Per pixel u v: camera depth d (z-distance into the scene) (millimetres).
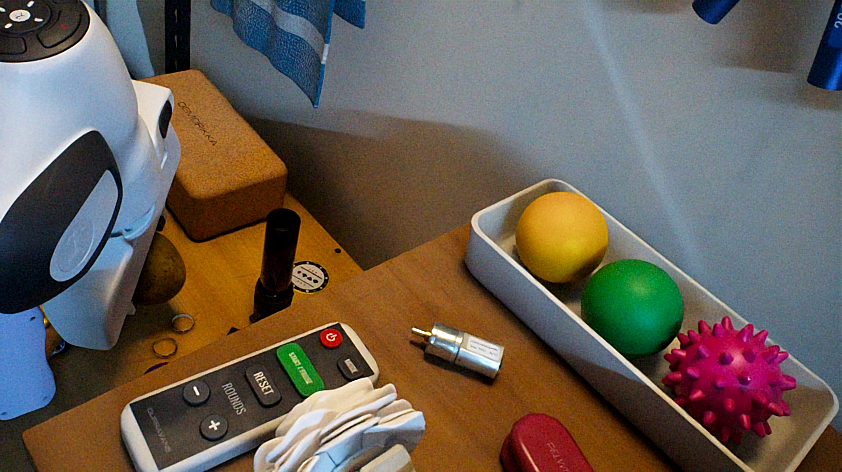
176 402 358
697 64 499
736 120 491
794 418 448
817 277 484
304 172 951
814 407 436
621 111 557
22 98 372
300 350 394
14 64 367
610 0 534
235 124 848
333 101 848
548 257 464
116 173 429
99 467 342
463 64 669
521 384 434
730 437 433
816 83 409
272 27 753
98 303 522
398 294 467
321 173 920
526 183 657
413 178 780
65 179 388
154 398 357
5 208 365
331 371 392
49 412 616
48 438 347
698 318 479
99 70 404
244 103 1016
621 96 553
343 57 805
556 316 438
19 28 377
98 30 401
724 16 448
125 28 1257
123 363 667
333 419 308
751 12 461
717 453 382
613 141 572
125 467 345
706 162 518
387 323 446
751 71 473
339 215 919
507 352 450
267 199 821
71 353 663
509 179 672
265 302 715
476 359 421
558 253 460
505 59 629
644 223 574
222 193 768
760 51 465
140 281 639
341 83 824
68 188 388
